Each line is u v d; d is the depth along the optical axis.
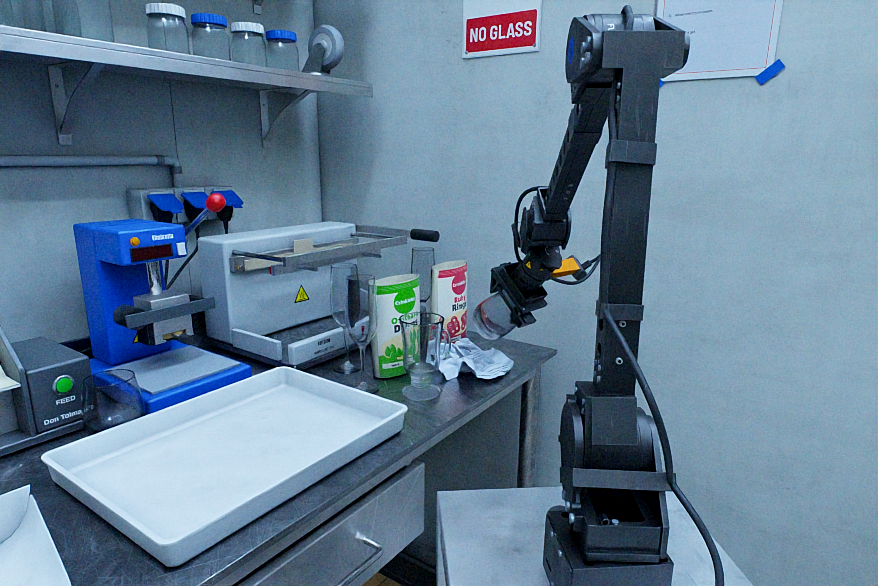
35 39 0.830
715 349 1.146
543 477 1.450
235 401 0.979
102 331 1.043
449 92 1.381
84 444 0.783
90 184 1.176
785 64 0.985
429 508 1.710
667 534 0.509
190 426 0.902
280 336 1.294
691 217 1.122
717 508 1.209
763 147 1.028
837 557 1.094
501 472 1.525
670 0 1.064
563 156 0.744
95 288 1.024
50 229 1.129
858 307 0.995
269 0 1.457
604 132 1.186
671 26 0.511
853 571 1.083
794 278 1.042
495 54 1.289
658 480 0.514
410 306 1.112
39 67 1.073
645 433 0.531
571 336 1.325
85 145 1.158
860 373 1.013
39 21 1.062
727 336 1.128
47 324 1.151
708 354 1.156
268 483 0.749
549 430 1.411
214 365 1.044
